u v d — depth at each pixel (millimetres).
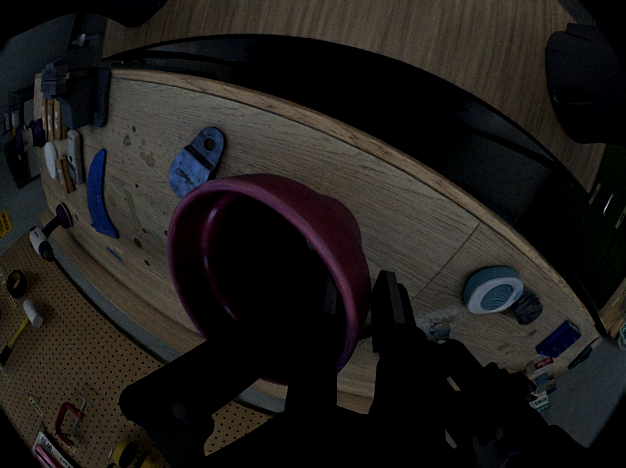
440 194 253
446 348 64
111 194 394
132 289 625
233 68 968
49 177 473
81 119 246
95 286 556
